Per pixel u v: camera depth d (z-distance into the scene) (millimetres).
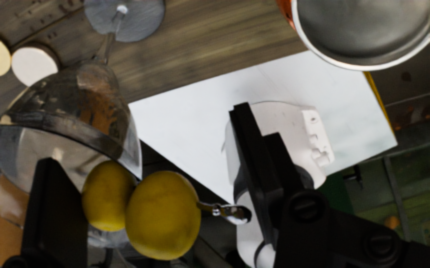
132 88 324
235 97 560
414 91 1458
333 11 233
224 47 291
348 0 234
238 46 290
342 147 647
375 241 80
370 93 548
